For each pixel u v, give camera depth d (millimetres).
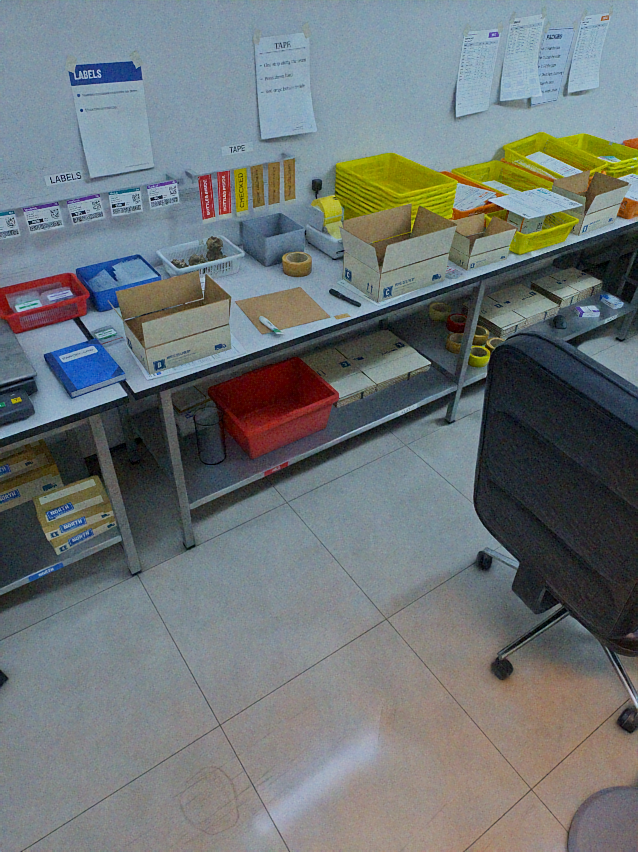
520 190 2769
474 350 2723
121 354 1743
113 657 1841
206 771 1610
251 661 1845
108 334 1804
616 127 3256
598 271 3473
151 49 1778
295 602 2005
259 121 2090
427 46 2307
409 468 2498
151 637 1895
